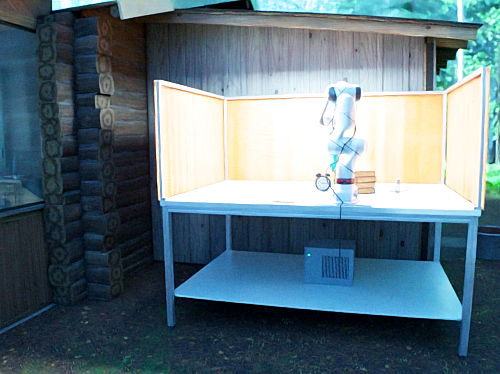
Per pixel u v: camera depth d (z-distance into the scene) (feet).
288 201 8.581
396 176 11.801
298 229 13.127
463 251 15.297
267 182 12.442
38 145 11.158
